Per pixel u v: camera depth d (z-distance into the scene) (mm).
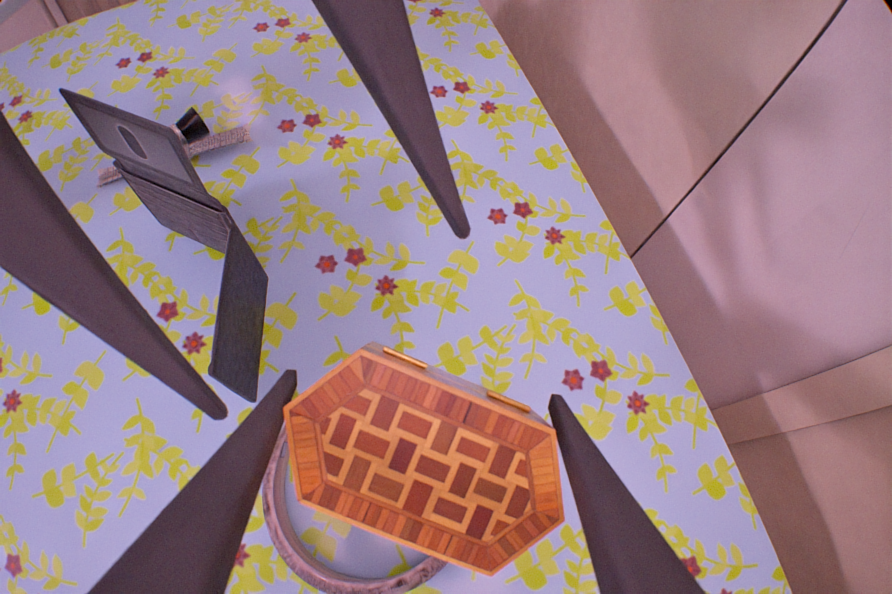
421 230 420
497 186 444
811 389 407
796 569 483
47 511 307
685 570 108
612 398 372
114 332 120
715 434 366
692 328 571
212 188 422
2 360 346
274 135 449
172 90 466
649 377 381
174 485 324
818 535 443
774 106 375
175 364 128
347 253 405
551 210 438
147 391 348
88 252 115
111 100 457
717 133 446
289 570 309
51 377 345
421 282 400
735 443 546
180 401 347
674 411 372
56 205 112
